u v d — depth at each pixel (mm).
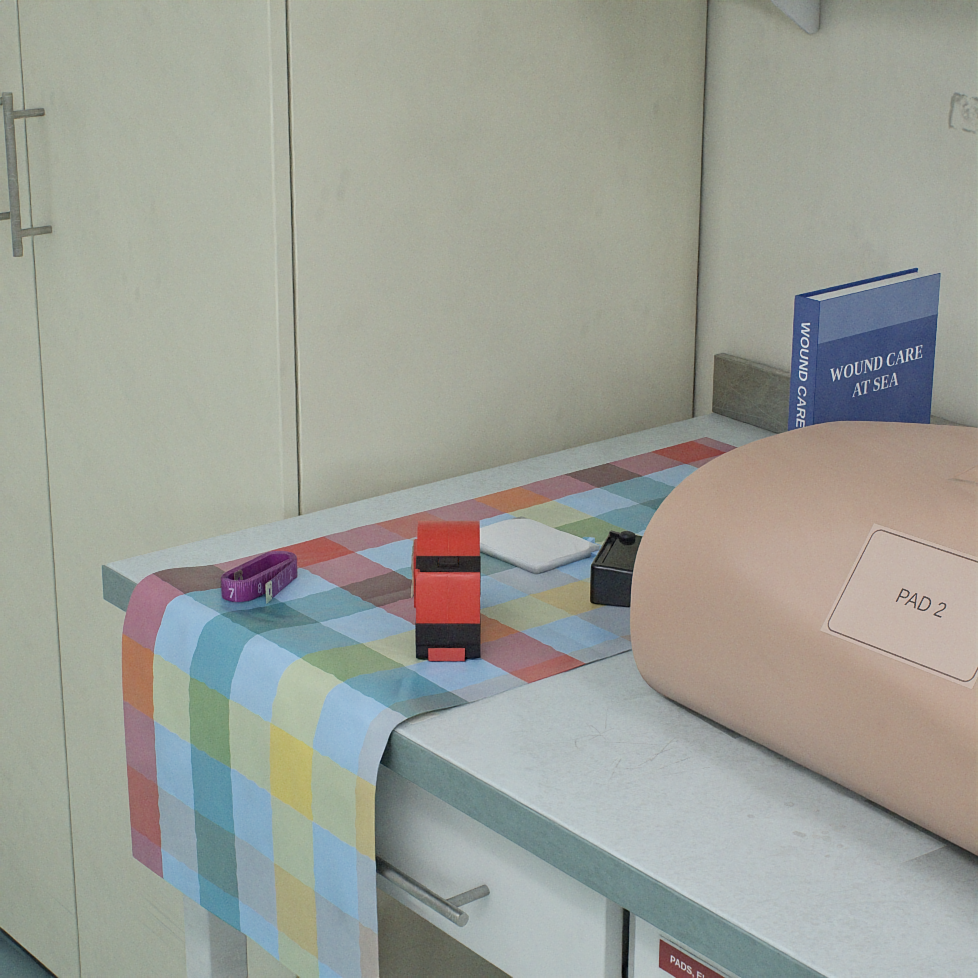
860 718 1319
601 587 1698
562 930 1433
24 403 2309
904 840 1346
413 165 1931
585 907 1408
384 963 2162
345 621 1671
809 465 1449
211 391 1998
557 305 2079
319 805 1555
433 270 1975
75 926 2480
